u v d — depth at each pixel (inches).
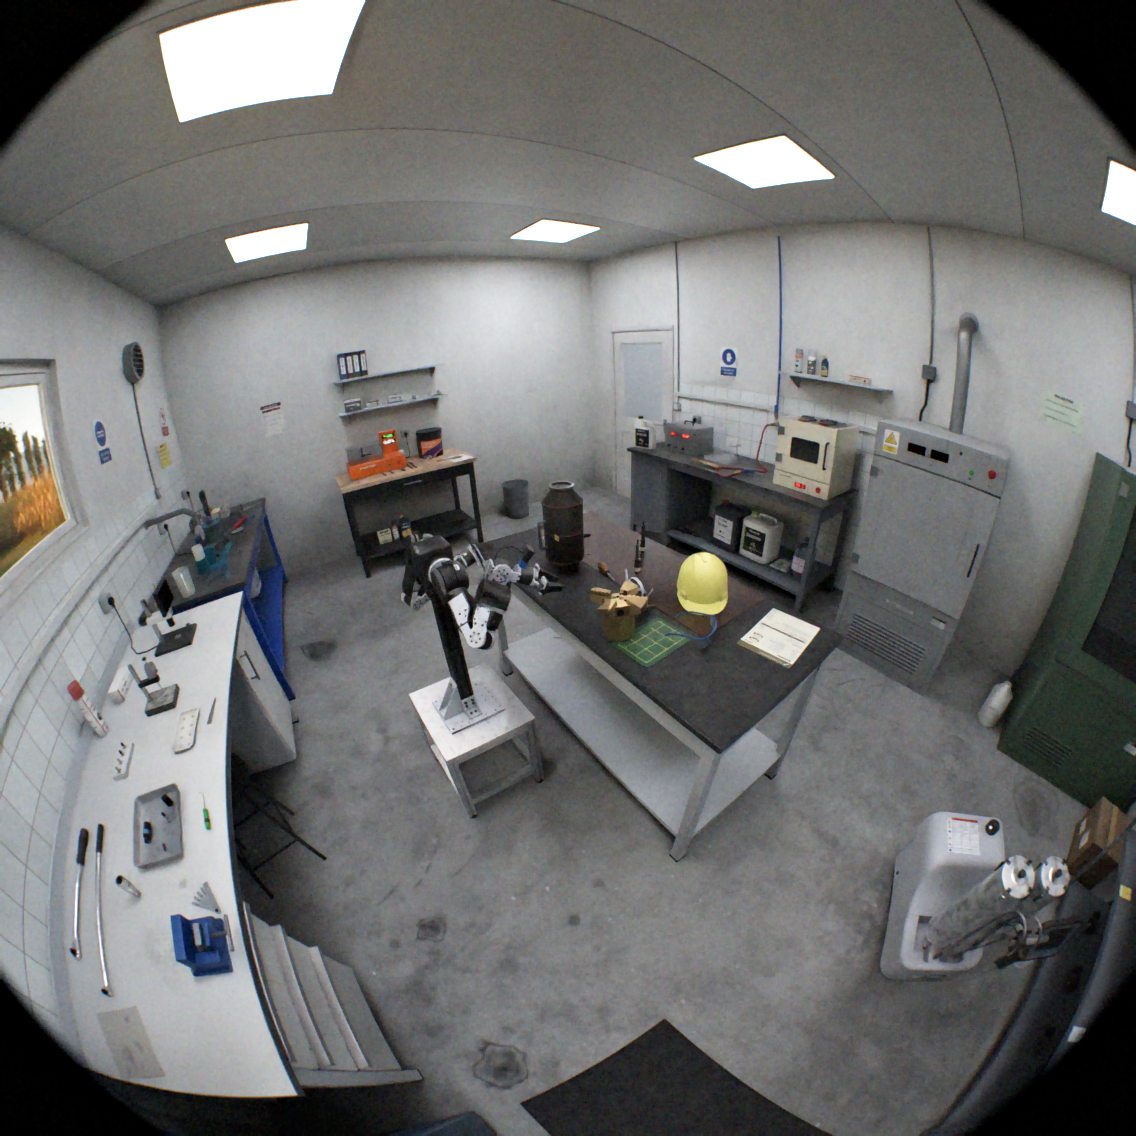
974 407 72.55
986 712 65.87
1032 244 37.39
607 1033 32.77
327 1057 14.57
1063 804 37.94
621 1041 31.42
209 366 107.90
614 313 174.79
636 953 44.17
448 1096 22.17
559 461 209.92
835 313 97.21
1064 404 48.76
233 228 59.35
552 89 37.56
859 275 85.32
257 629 82.12
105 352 52.75
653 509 156.00
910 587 78.25
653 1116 19.29
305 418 137.61
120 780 29.10
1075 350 40.39
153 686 45.40
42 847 12.75
